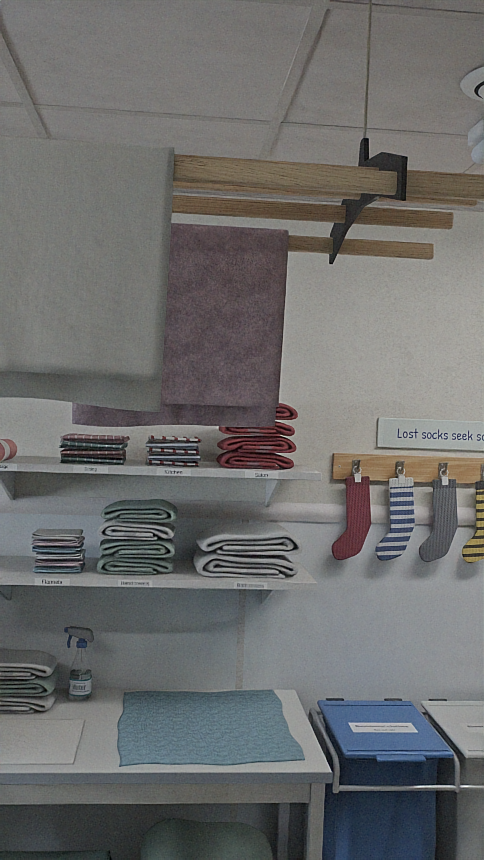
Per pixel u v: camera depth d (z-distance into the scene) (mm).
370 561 2774
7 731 2292
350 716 2572
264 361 1408
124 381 1022
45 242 983
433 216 1342
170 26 1524
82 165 985
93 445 2386
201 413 1430
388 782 2360
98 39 1590
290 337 2727
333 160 2291
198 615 2725
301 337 2731
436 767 2380
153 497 2700
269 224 2710
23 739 2242
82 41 1601
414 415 2774
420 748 2345
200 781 2092
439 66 1652
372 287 2748
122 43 1603
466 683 2817
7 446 2345
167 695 2622
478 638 2816
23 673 2437
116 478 2688
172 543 2501
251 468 2459
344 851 2369
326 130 2051
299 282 2725
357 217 1330
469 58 1610
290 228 2717
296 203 1321
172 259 1391
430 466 2765
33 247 982
